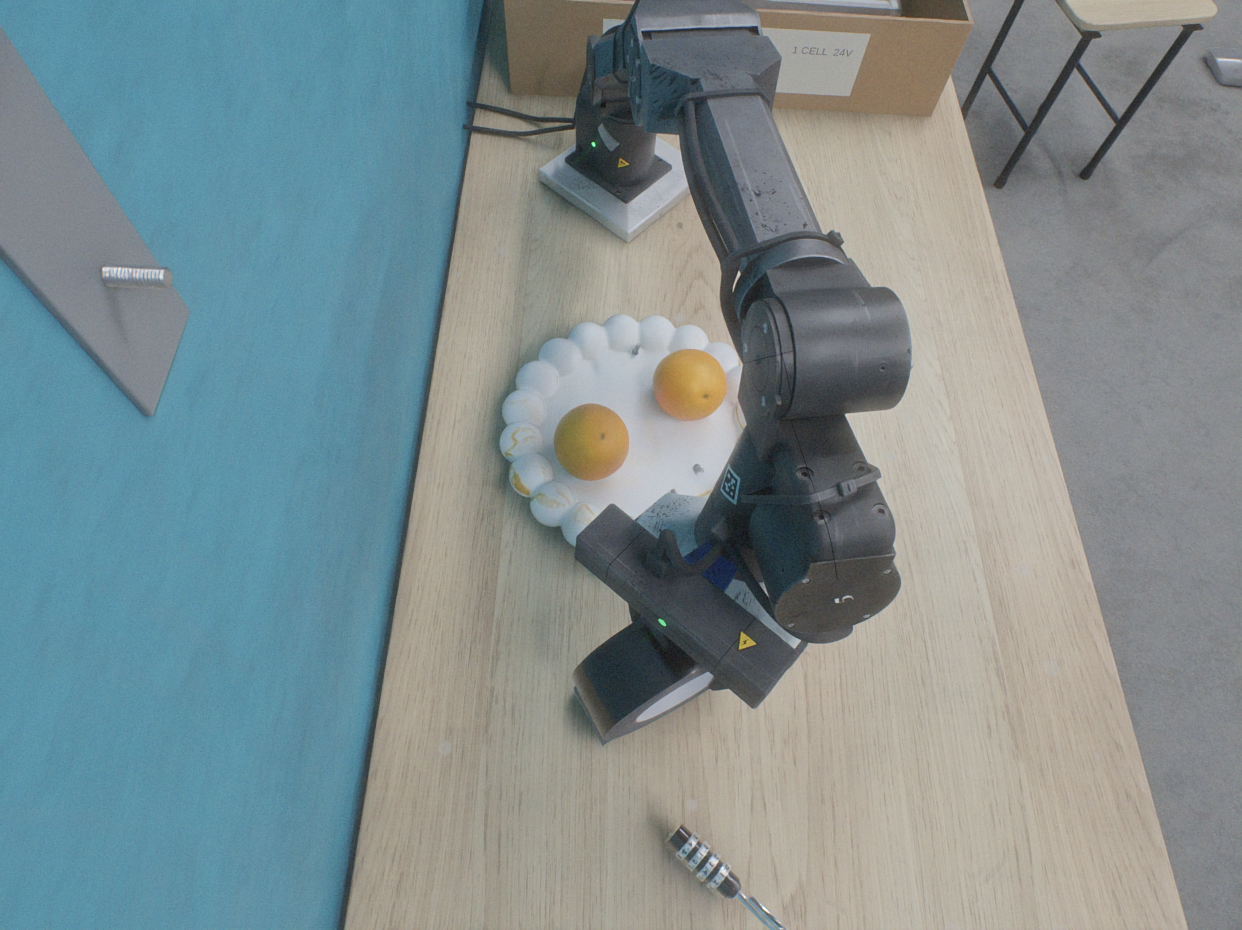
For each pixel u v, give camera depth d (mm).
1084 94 2277
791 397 333
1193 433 1730
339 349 518
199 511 341
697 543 445
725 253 369
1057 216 2033
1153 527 1615
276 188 407
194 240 327
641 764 602
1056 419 1732
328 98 477
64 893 260
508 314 802
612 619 655
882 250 866
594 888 561
